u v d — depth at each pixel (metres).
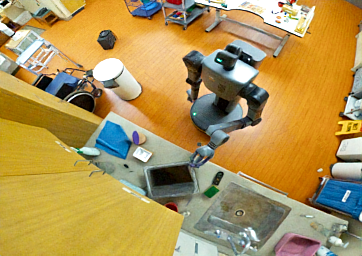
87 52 2.565
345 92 2.242
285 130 2.121
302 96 2.236
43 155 0.509
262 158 2.043
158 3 2.691
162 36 2.574
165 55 2.461
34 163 0.420
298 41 2.507
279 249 0.894
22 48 2.779
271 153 2.054
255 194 1.110
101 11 2.895
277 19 1.713
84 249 0.230
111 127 1.259
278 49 2.388
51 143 0.662
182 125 2.176
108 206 0.454
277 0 1.844
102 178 0.646
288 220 1.047
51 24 2.929
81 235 0.266
